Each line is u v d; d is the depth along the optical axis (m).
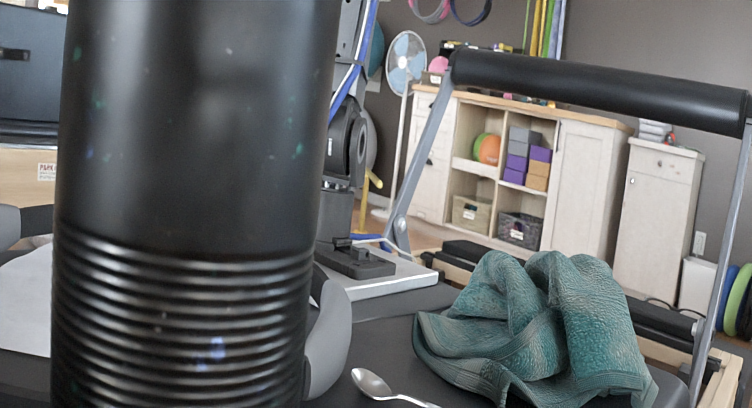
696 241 3.440
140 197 0.158
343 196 0.698
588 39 3.923
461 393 0.462
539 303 0.519
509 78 1.048
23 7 1.504
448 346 0.517
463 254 1.158
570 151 3.576
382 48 4.904
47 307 0.440
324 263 0.676
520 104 3.774
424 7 4.865
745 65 3.227
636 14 3.687
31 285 0.473
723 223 3.331
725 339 2.981
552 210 3.652
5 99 1.503
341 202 0.698
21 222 0.526
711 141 3.377
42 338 0.389
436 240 4.205
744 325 2.950
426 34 4.854
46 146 1.582
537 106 3.693
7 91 1.504
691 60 3.451
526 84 1.026
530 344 0.459
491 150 3.997
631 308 0.938
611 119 3.733
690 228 3.353
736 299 2.917
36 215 0.540
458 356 0.491
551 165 3.733
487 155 4.012
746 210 3.236
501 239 3.956
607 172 3.407
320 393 0.401
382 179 5.178
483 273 0.577
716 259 3.359
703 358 0.698
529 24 4.227
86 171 0.161
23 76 1.534
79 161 0.162
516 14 4.297
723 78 3.319
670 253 3.249
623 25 3.751
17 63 1.514
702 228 3.419
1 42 1.468
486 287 0.548
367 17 0.693
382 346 0.526
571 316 0.482
